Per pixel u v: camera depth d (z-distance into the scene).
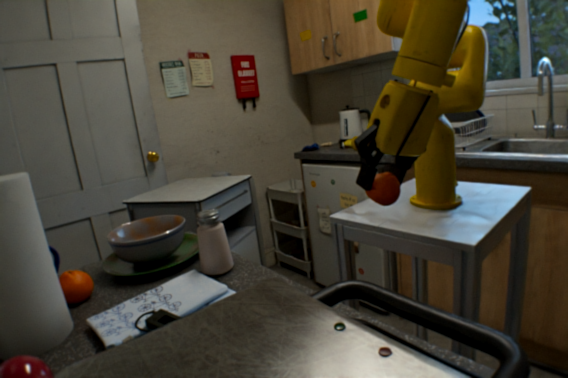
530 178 1.145
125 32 1.669
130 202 1.435
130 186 1.767
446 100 0.718
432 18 0.433
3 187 0.368
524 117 1.579
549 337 1.187
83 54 1.564
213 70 2.184
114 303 0.518
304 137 2.737
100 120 1.658
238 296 0.299
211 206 1.394
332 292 0.313
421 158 0.792
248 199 1.685
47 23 1.460
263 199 2.530
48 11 1.445
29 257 0.394
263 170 2.507
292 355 0.217
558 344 1.162
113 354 0.235
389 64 2.097
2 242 0.366
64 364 0.378
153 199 1.422
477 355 1.426
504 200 0.774
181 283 0.529
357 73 2.300
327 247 2.050
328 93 2.557
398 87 0.471
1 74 1.362
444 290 1.526
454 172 0.788
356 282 0.323
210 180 1.695
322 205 1.995
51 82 1.504
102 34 1.616
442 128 0.756
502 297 1.315
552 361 1.245
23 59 1.409
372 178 0.526
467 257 0.592
